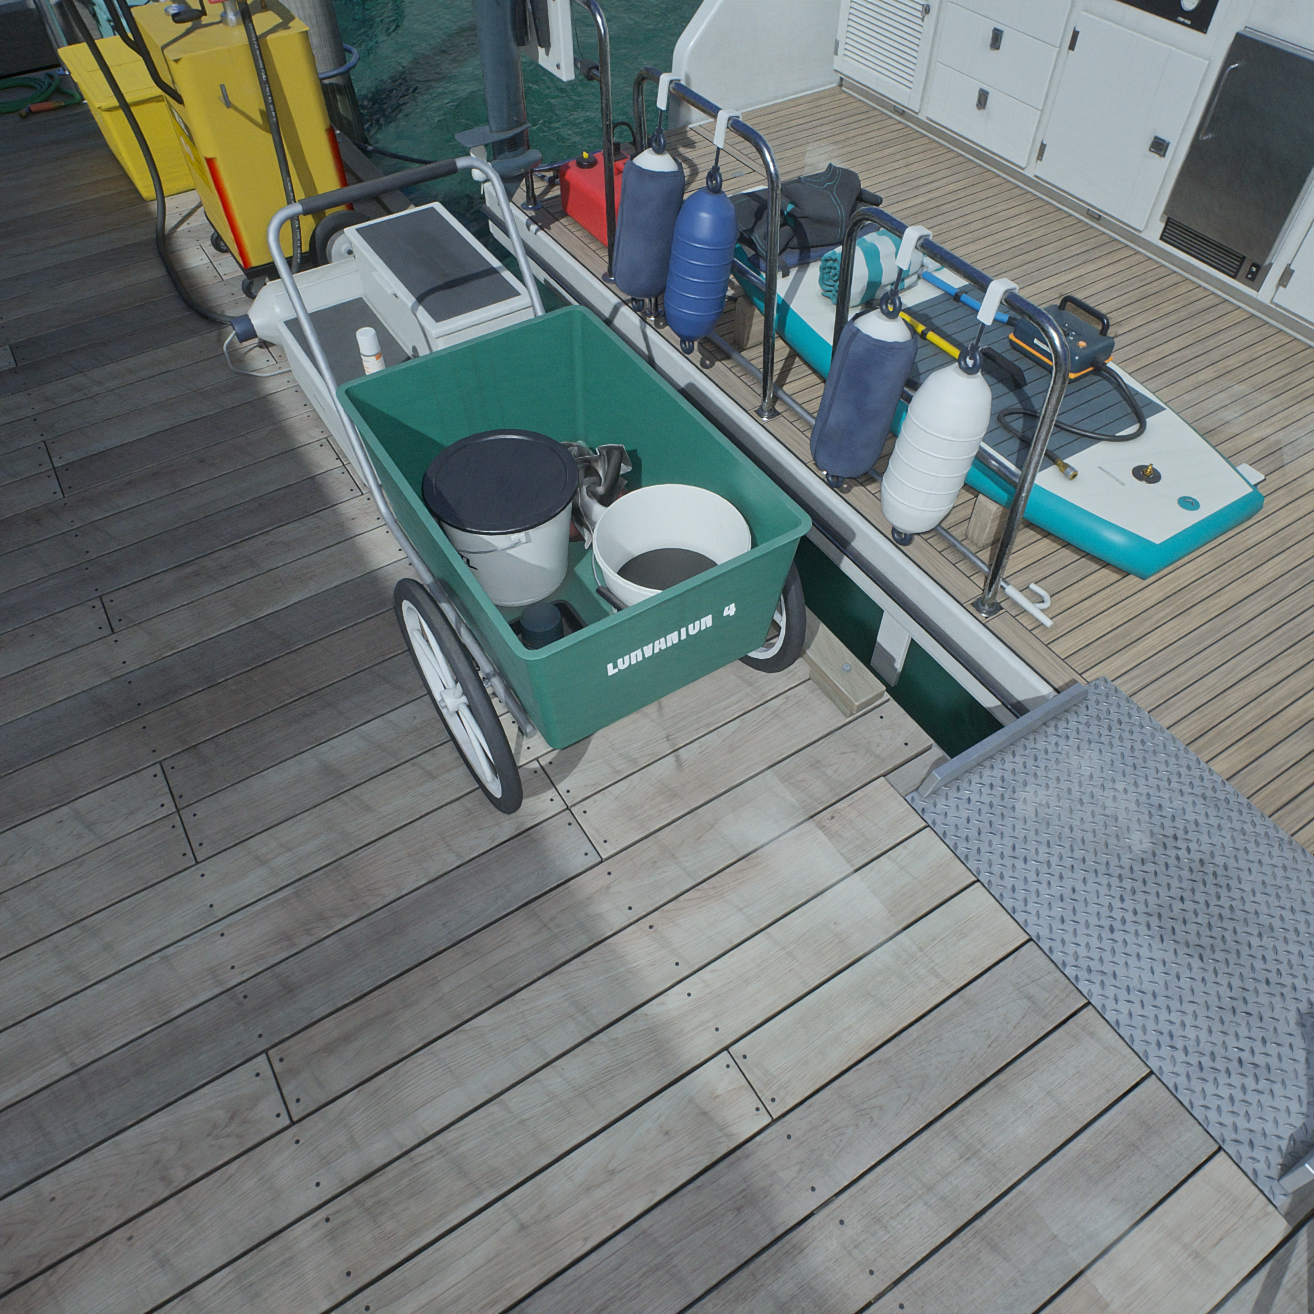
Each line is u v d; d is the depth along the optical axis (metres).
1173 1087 1.679
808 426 2.819
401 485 1.728
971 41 3.540
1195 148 2.998
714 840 1.986
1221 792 2.039
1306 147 2.734
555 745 1.752
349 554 2.509
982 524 2.454
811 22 4.111
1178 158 3.098
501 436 1.925
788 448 2.760
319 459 2.747
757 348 3.064
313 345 2.032
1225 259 3.106
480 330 2.504
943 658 2.495
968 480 2.390
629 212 2.657
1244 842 1.965
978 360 1.938
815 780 2.073
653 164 2.586
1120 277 3.312
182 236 3.538
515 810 1.859
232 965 1.828
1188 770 2.073
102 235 3.551
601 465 1.979
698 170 3.823
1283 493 2.625
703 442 1.846
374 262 2.646
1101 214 3.411
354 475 2.702
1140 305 3.203
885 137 3.995
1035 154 3.535
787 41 4.110
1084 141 3.329
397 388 1.971
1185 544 2.179
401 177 2.034
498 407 2.127
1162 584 2.419
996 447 2.359
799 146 3.949
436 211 2.811
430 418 2.053
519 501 1.809
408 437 2.052
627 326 3.232
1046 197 3.641
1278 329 3.111
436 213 2.803
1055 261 3.379
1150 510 2.217
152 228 3.579
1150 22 2.993
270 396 2.932
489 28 2.838
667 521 1.894
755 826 2.006
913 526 2.179
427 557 1.985
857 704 2.105
